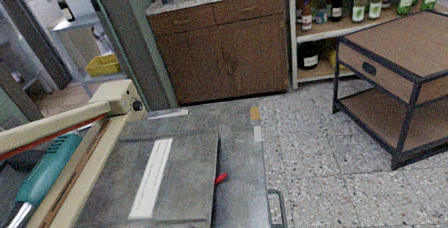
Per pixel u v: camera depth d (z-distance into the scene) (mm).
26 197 464
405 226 1183
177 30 1832
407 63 1185
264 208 420
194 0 1706
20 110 787
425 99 1148
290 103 2037
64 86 3151
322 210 1321
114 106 571
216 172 498
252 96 2205
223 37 1842
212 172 414
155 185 417
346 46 1466
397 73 1168
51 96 3050
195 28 1815
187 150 465
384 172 1413
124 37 1662
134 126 556
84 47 3408
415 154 1460
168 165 446
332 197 1364
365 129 1533
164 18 1786
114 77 1907
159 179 425
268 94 2182
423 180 1333
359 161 1499
